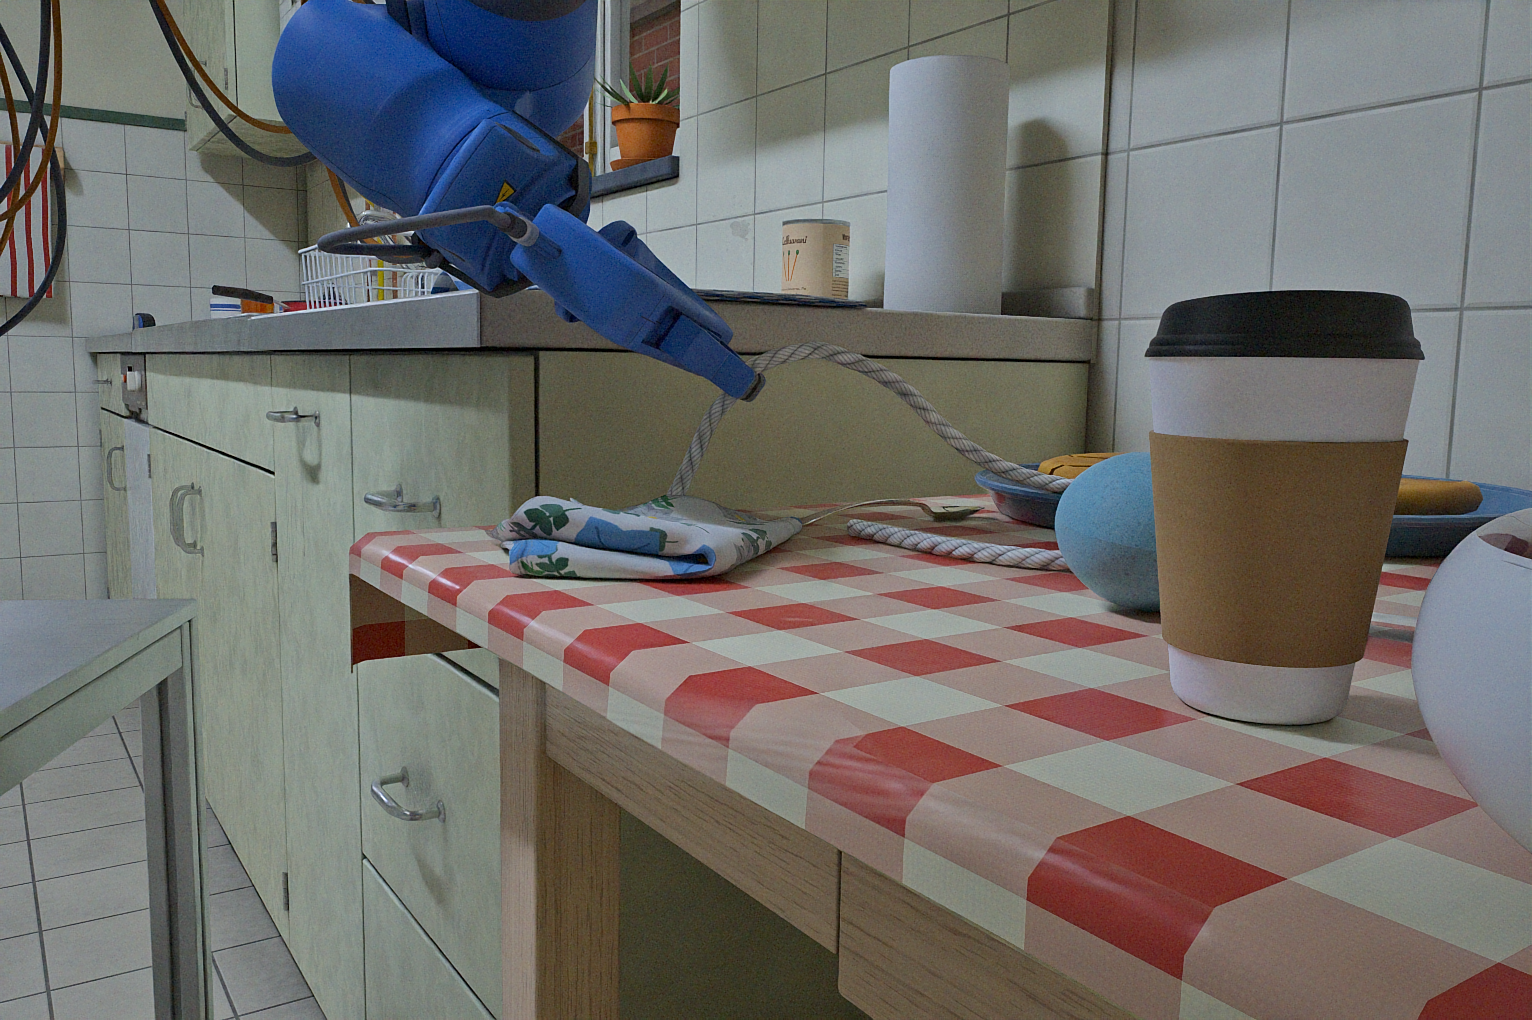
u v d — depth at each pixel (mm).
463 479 879
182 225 3365
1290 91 934
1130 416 1079
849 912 376
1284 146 940
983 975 326
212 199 3401
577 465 830
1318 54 913
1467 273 831
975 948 328
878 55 1332
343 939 1261
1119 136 1072
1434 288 850
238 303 2923
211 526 1825
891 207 1106
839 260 1286
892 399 982
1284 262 945
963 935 332
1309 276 929
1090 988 220
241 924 1792
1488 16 811
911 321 978
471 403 857
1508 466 816
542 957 589
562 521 497
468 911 921
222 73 2828
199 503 1911
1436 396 853
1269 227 955
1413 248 861
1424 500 616
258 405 1483
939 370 1007
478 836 893
